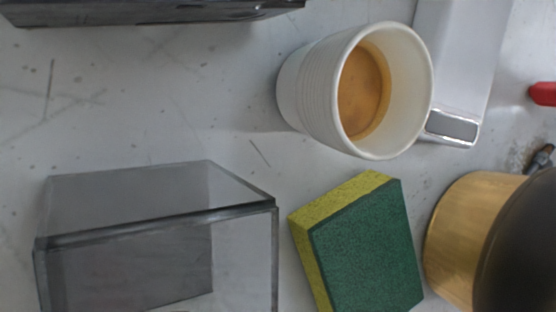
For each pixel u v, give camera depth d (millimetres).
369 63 196
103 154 171
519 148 348
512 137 338
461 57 239
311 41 214
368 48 190
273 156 217
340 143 165
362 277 228
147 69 174
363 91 198
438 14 231
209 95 191
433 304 328
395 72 193
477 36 243
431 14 235
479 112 260
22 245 163
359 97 197
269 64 204
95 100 165
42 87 155
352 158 247
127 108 173
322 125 167
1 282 161
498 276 231
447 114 244
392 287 243
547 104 331
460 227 272
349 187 237
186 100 185
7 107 150
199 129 192
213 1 122
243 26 192
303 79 174
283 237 232
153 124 180
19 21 130
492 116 316
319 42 179
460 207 280
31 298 168
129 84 171
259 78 203
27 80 152
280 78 201
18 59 149
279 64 207
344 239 215
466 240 265
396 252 238
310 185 234
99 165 172
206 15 157
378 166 261
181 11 139
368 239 224
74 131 164
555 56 347
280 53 206
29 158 157
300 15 207
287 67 196
